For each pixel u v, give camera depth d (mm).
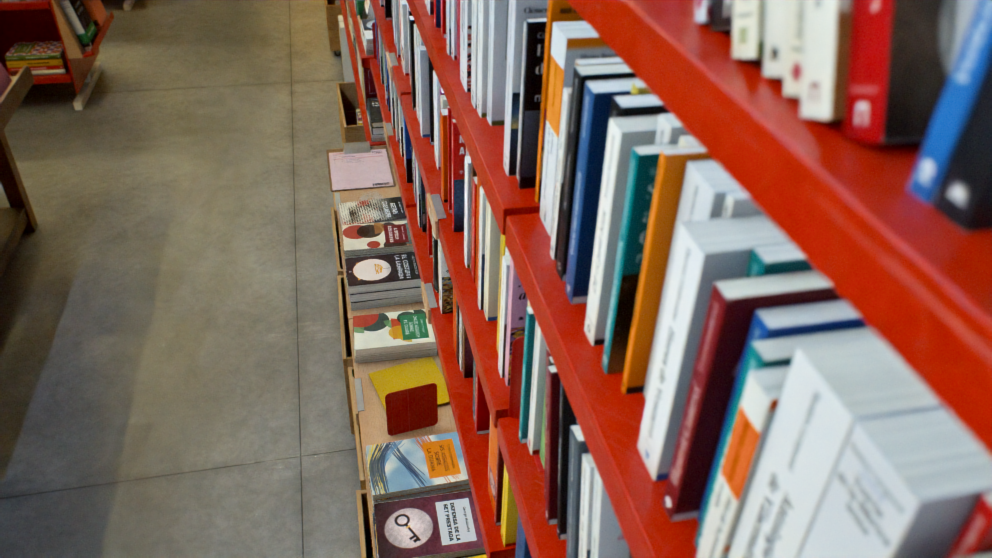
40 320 2844
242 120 4223
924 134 296
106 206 3482
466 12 1031
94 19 4343
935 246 251
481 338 1135
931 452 315
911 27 284
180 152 3910
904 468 308
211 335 2804
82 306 2915
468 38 1049
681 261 471
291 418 2494
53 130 4064
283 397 2567
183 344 2761
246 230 3359
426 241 1879
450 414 1894
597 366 647
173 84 4583
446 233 1356
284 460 2356
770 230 463
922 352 247
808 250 302
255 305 2949
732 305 421
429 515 1580
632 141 559
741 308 424
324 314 2918
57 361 2674
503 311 1006
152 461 2339
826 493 354
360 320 2094
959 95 253
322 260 3197
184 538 2129
